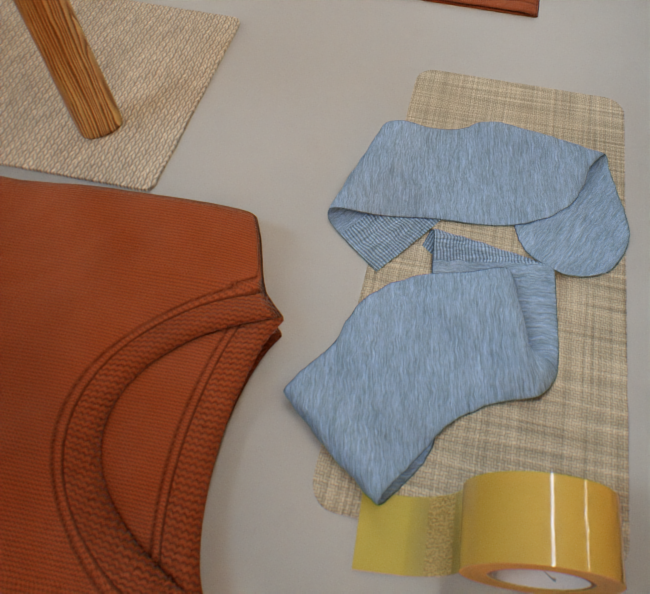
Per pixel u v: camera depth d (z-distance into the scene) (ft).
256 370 1.465
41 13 1.516
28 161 1.776
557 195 1.757
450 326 1.512
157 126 1.865
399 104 1.964
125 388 1.347
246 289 1.486
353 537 1.274
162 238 1.534
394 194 1.738
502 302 1.515
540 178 1.788
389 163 1.774
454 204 1.729
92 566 1.146
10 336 1.374
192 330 1.416
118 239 1.530
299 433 1.387
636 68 2.092
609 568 1.055
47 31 1.552
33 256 1.493
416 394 1.422
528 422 1.413
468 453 1.371
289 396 1.397
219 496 1.310
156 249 1.520
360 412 1.384
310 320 1.541
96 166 1.773
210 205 1.581
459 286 1.566
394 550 1.259
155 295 1.455
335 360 1.463
